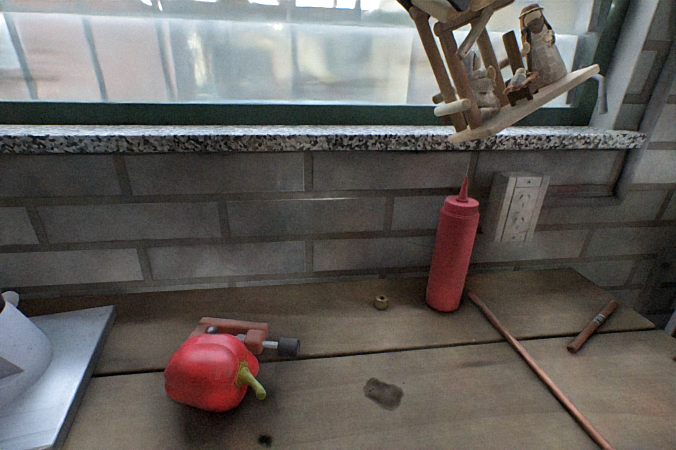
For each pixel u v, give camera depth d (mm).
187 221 537
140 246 544
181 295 546
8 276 536
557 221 631
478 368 425
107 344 448
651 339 480
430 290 526
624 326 503
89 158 478
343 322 497
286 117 536
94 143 439
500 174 554
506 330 475
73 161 477
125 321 488
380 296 530
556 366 431
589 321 511
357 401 379
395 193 564
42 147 433
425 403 379
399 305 536
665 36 513
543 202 586
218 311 513
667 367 434
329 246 590
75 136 433
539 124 596
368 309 526
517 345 450
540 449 336
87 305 518
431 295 526
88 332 440
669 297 760
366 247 601
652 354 454
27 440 314
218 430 346
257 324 457
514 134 511
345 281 593
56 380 373
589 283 604
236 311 514
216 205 532
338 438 341
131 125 505
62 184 488
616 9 532
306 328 484
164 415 359
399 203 573
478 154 554
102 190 499
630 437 350
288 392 388
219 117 523
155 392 384
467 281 601
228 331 457
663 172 616
